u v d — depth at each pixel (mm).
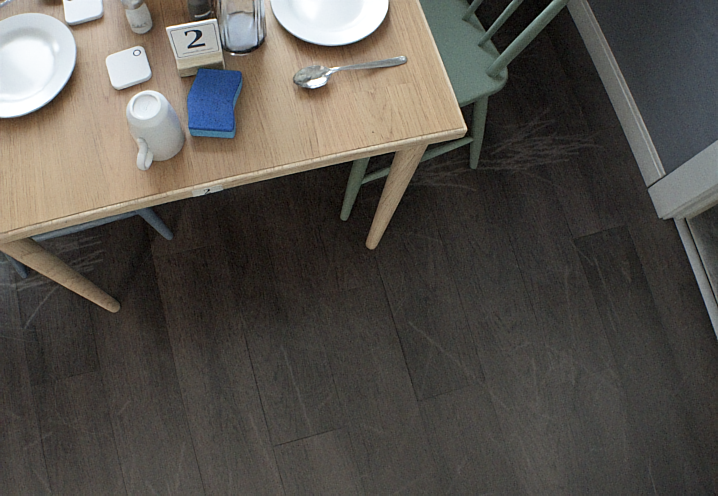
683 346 1618
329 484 1424
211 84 832
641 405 1558
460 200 1661
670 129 1587
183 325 1489
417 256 1604
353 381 1498
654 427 1545
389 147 870
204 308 1506
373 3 914
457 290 1591
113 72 841
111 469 1374
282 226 1586
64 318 1458
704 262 1678
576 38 1864
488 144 1718
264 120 855
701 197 1531
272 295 1534
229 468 1408
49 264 1022
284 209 1600
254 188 1606
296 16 897
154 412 1424
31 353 1424
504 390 1532
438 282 1591
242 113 854
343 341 1522
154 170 817
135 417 1415
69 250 1506
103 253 1514
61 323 1454
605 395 1556
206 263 1538
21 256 926
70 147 813
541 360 1563
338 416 1471
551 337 1584
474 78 1244
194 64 840
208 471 1400
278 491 1406
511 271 1621
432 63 911
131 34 872
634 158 1764
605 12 1725
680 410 1566
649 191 1731
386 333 1540
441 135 882
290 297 1538
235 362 1479
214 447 1418
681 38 1445
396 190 1164
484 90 1240
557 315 1602
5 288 1459
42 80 829
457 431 1491
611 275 1651
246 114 855
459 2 1296
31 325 1443
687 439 1546
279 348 1500
